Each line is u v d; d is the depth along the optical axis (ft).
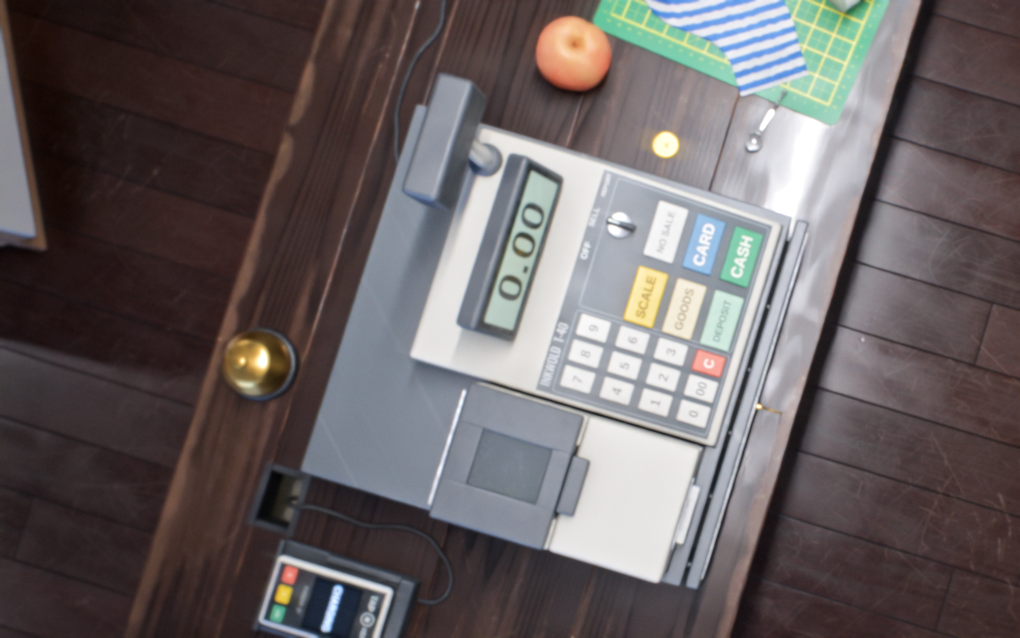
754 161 4.334
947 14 7.414
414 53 4.353
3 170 6.832
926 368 7.320
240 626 4.264
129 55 7.411
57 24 7.420
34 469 7.301
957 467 7.294
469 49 4.353
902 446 7.300
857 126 4.339
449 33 4.356
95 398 7.320
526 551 4.274
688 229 3.820
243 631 4.264
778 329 3.967
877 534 7.277
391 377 3.934
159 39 7.415
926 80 7.397
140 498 7.293
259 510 4.289
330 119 4.343
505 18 4.358
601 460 3.611
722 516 4.279
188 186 7.375
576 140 4.338
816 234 4.322
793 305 4.311
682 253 3.817
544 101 4.344
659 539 3.600
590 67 4.140
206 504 4.283
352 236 4.324
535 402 3.575
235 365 4.092
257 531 4.279
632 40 4.344
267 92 7.400
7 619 7.262
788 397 4.297
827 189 4.329
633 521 3.602
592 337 3.753
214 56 7.410
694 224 3.818
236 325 4.311
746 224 3.859
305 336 4.309
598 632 4.262
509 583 4.270
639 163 4.334
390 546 4.276
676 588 4.268
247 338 4.178
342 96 4.346
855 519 7.281
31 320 7.341
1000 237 7.354
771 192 4.329
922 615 7.255
